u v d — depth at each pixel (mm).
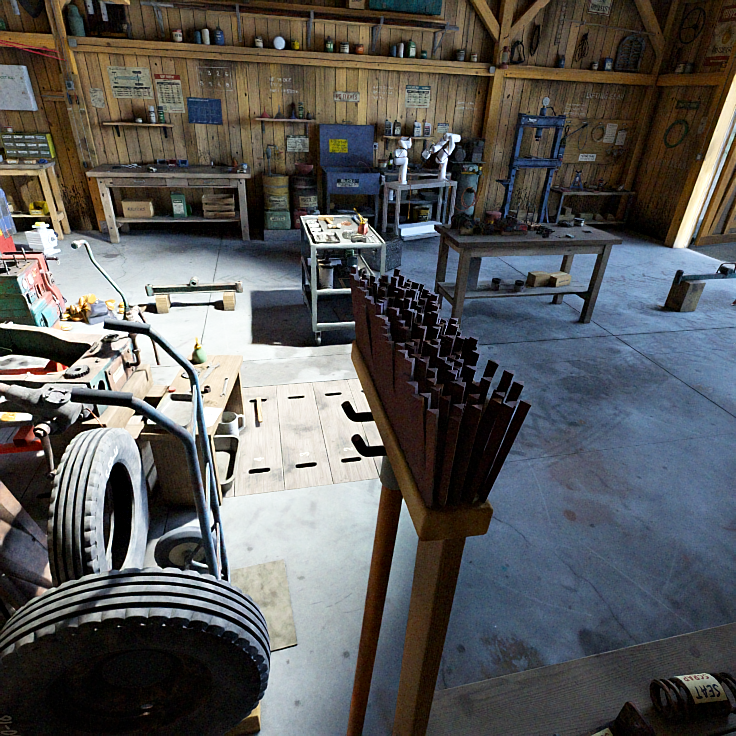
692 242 7063
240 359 2621
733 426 3056
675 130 6976
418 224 6543
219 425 2640
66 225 6231
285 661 1678
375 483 2470
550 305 4773
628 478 2584
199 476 1252
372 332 447
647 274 5808
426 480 325
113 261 5398
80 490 1503
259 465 2554
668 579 2038
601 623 1851
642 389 3414
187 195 6562
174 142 6218
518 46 6553
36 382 1951
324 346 3791
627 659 892
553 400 3237
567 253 4010
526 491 2465
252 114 6254
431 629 594
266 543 2113
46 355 2393
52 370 2967
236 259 5649
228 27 5751
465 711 805
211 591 1224
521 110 6982
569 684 849
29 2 5259
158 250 5831
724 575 2067
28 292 2372
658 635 1818
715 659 899
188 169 6045
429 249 6374
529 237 3936
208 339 3813
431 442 305
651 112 7284
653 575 2052
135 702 1342
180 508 2269
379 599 577
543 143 7294
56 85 5664
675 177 7036
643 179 7618
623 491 2495
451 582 554
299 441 2744
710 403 3287
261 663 1280
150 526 2169
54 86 5665
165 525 2190
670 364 3769
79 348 2383
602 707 819
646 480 2577
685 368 3720
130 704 1338
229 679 1276
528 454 2726
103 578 1158
